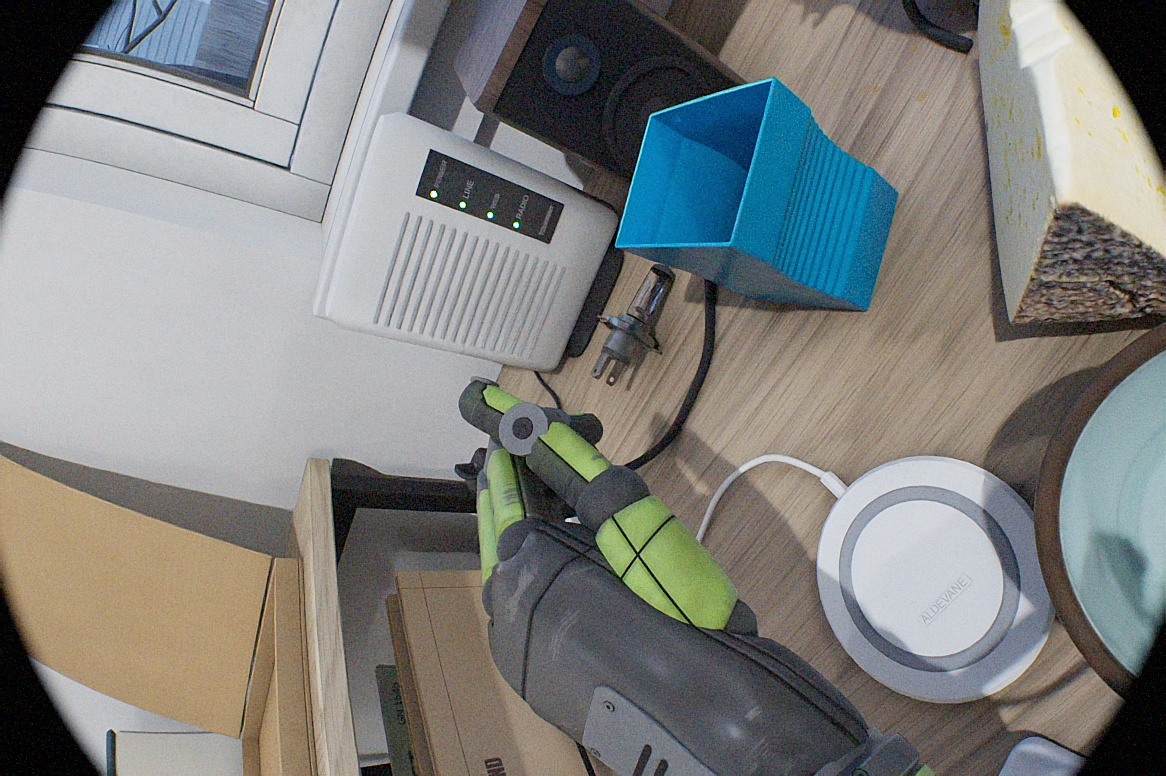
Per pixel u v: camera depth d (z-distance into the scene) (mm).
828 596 228
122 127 397
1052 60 114
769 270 210
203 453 498
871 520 218
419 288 361
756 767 108
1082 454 131
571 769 449
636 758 127
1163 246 110
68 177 359
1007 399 190
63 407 414
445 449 618
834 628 223
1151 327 152
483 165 342
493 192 351
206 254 403
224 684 525
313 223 510
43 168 350
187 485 510
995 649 171
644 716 121
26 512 402
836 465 245
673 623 127
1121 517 144
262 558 447
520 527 150
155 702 536
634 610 129
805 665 124
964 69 217
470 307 384
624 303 402
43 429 415
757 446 283
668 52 273
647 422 358
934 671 186
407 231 340
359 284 342
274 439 522
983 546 181
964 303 208
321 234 495
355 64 449
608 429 392
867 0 263
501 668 160
